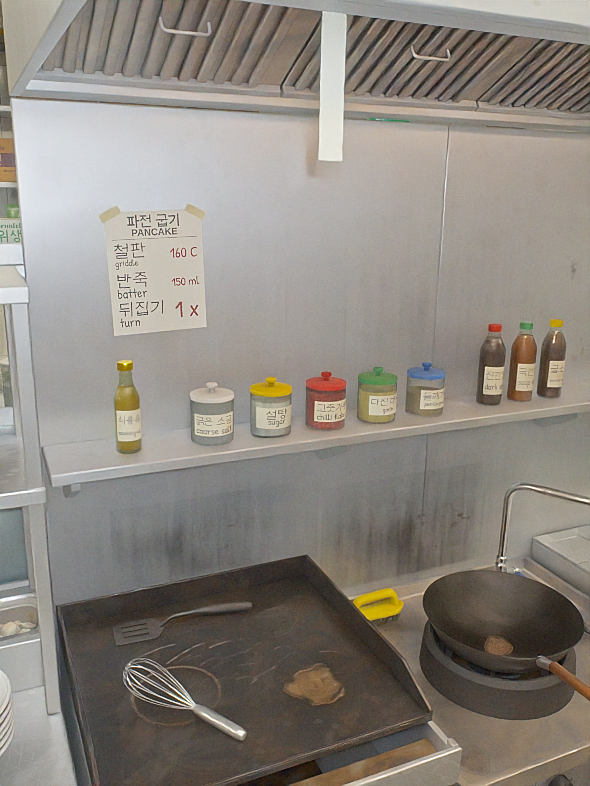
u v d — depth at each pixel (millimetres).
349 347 1744
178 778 1195
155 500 1636
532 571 2126
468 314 1865
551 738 1490
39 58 937
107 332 1497
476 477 2017
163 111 1433
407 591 1995
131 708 1353
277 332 1655
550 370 1887
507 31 732
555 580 2041
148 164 1446
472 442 1979
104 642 1547
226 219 1540
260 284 1609
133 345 1526
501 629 1755
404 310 1781
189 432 1597
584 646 1795
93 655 1504
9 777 1191
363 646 1549
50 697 1324
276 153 1549
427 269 1779
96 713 1339
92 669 1460
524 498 2115
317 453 1766
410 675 1397
